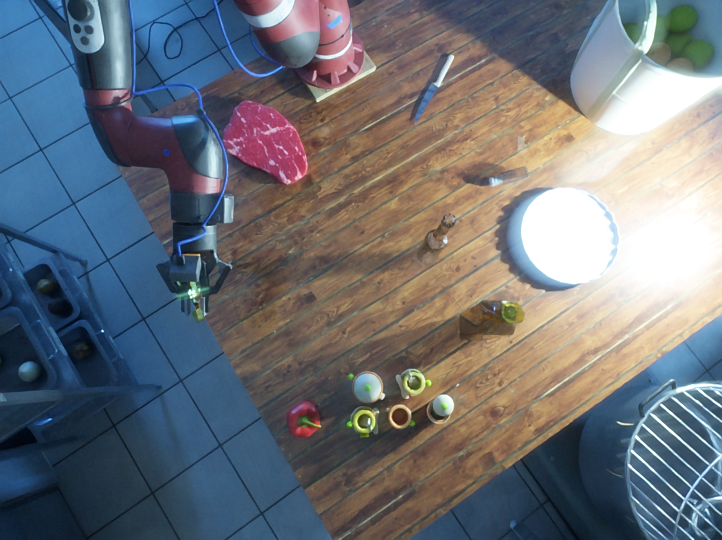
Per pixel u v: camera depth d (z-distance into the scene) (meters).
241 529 1.770
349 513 1.117
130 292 1.934
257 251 1.238
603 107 1.267
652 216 1.295
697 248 1.281
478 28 1.397
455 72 1.365
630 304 1.243
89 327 1.640
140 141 0.774
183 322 1.917
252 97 1.327
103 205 2.004
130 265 1.957
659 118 1.248
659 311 1.241
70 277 1.738
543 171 1.311
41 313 1.379
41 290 1.674
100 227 1.985
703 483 1.411
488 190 1.294
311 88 1.319
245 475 1.808
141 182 1.266
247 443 1.831
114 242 1.974
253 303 1.210
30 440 1.762
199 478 1.800
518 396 1.185
